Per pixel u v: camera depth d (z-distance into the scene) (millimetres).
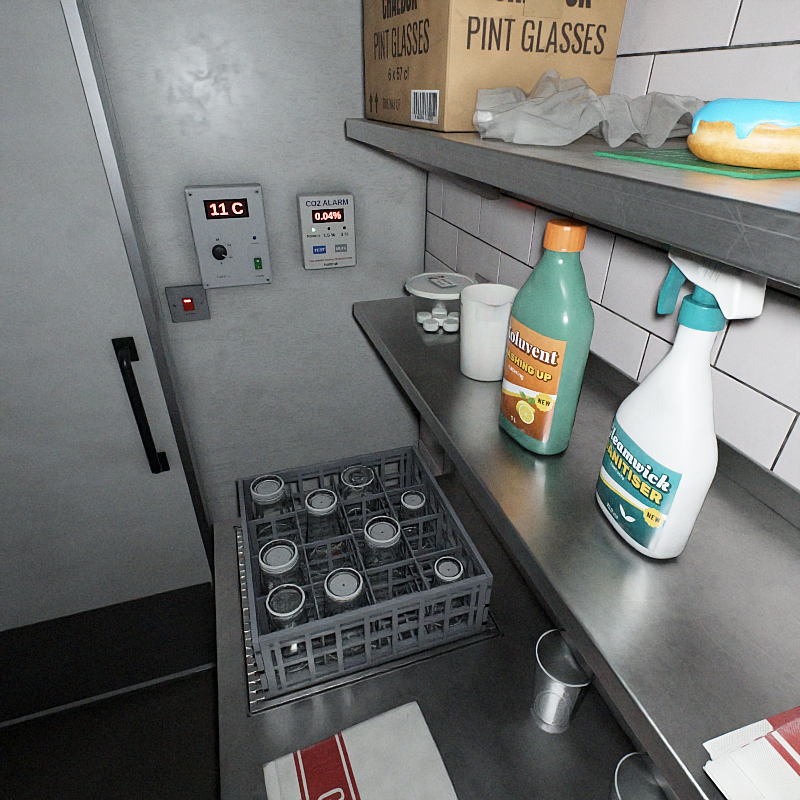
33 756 1571
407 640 906
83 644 1541
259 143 1112
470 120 579
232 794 729
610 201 304
